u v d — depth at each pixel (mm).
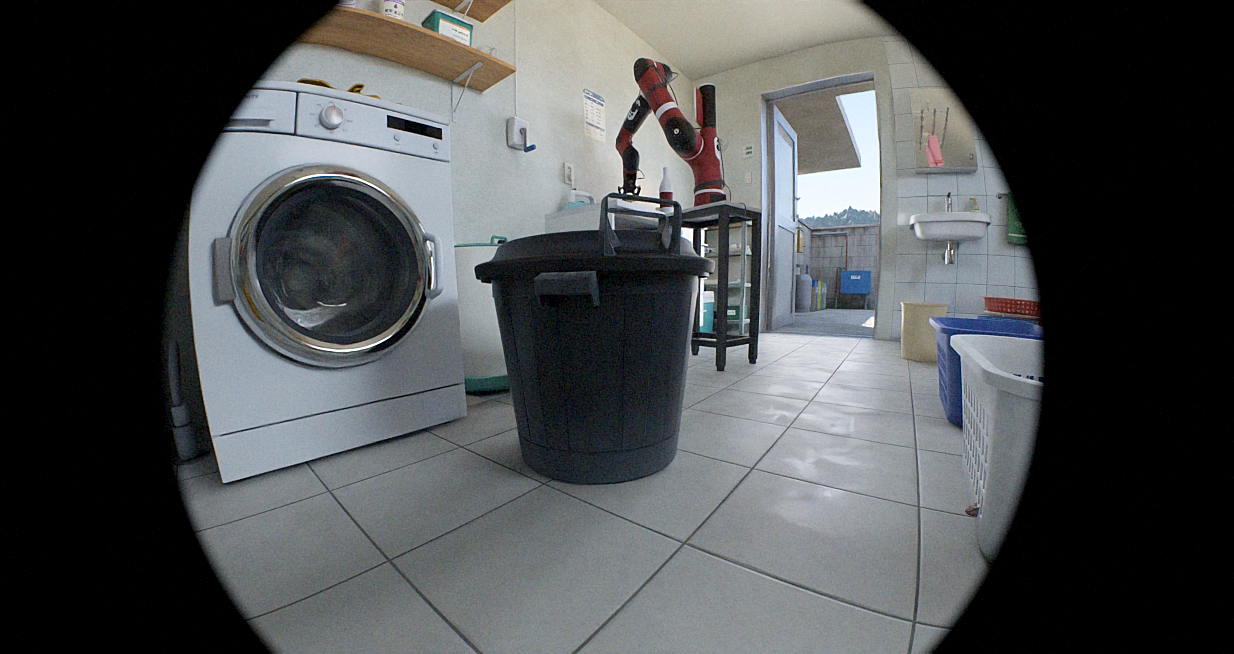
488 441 957
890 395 1250
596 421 686
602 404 678
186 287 965
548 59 1985
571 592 456
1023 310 1488
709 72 3075
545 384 691
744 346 2473
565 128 2142
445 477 766
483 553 531
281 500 650
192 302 598
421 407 1001
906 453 794
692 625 399
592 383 666
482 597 446
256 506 621
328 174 732
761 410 1150
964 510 552
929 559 456
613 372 664
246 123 616
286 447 758
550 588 463
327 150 759
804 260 6936
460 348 1074
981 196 2094
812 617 394
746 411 1145
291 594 421
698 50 2752
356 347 821
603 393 673
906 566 452
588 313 632
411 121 890
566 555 527
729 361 1962
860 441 879
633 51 2556
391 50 1293
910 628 350
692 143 1640
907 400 1183
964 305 2285
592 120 2303
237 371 676
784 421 1046
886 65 2287
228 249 621
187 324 980
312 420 798
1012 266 2037
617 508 645
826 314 5515
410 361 966
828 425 999
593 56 2253
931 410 1069
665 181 2168
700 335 2111
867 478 700
